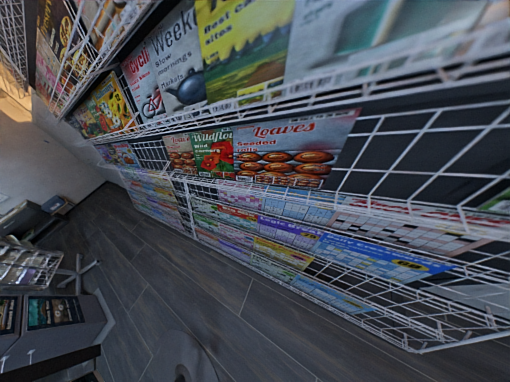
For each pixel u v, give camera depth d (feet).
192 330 2.888
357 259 1.625
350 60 0.618
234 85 0.938
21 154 7.438
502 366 1.619
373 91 0.774
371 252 1.466
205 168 1.933
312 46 0.653
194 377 2.419
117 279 4.444
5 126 6.822
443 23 0.471
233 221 2.665
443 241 1.148
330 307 2.270
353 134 0.921
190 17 0.863
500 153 0.725
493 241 1.052
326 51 0.639
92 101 2.240
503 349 1.677
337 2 0.554
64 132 5.301
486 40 0.446
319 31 0.618
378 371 1.871
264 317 2.623
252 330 2.566
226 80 0.946
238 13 0.730
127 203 7.554
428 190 1.004
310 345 2.216
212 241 3.576
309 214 1.716
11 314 2.493
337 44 0.612
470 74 0.604
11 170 7.321
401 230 1.266
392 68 0.573
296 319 2.457
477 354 1.713
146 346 2.994
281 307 2.629
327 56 0.646
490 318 1.246
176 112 1.366
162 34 1.012
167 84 1.236
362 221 1.406
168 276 3.877
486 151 0.742
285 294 2.731
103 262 5.193
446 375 1.698
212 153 1.696
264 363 2.264
